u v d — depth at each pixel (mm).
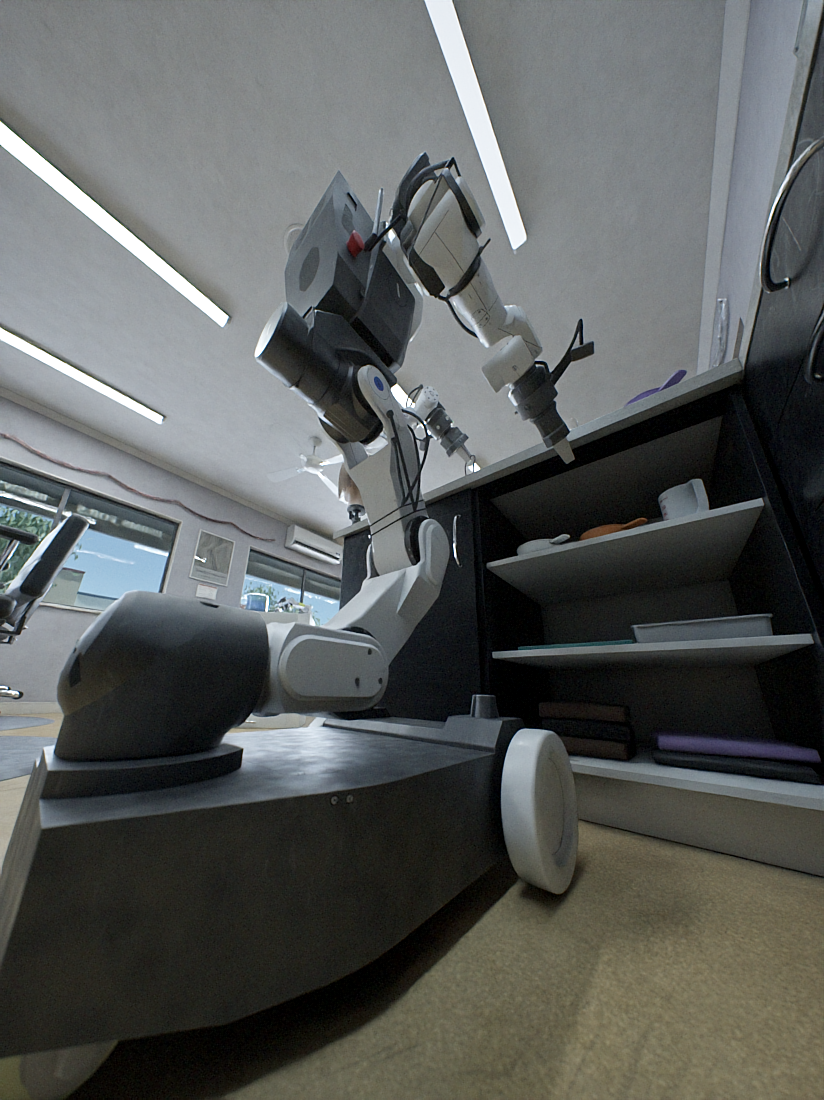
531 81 1401
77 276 2110
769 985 312
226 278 2102
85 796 260
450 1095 222
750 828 559
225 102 1468
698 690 1021
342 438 760
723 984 312
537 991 300
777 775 598
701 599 1068
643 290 2114
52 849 205
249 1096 218
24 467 3008
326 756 440
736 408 671
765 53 1184
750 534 745
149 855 225
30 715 2617
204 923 230
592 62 1355
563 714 829
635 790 664
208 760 319
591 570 985
